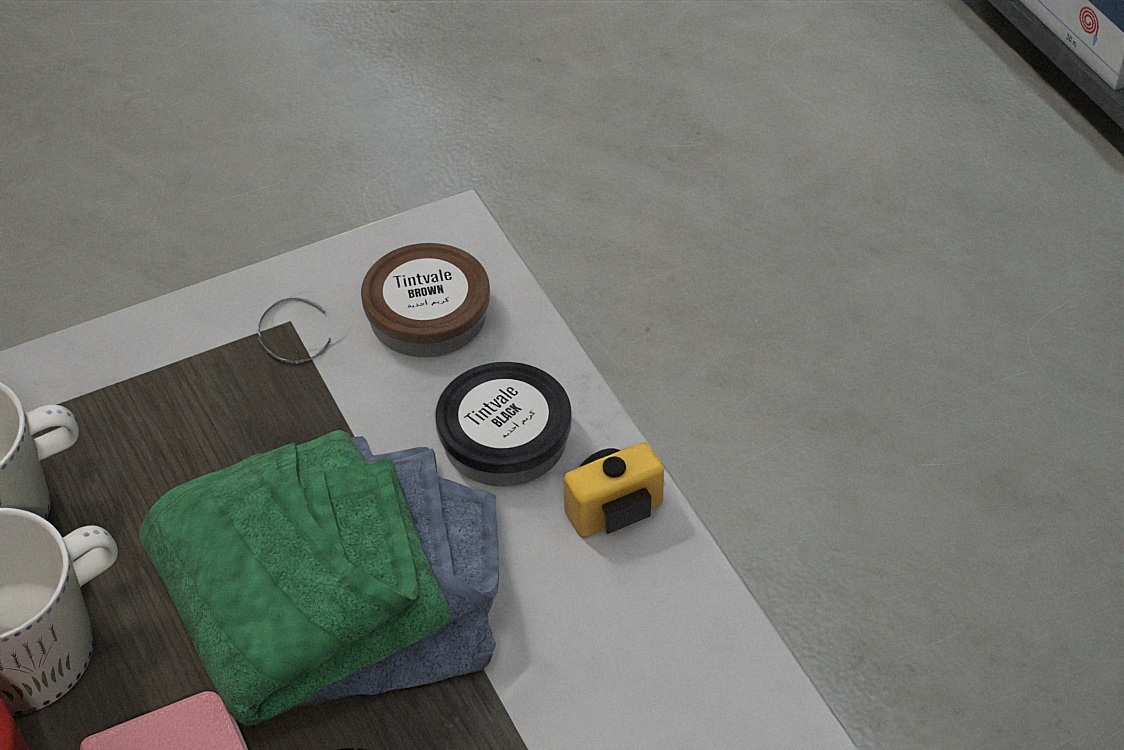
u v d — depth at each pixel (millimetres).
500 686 1067
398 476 1134
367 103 2618
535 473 1160
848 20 2735
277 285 1275
